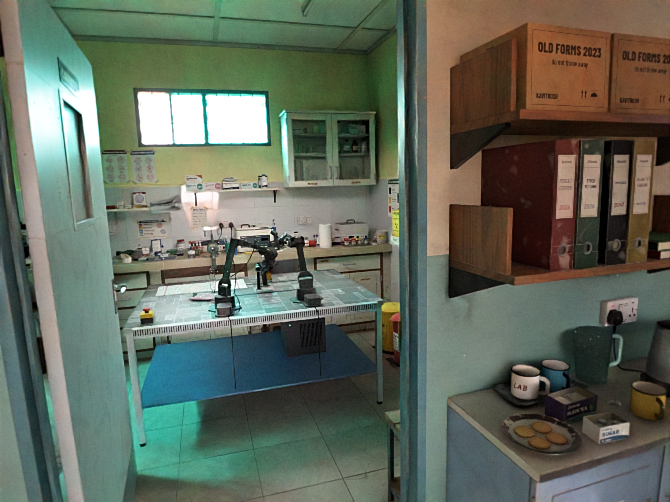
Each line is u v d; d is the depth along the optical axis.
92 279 1.592
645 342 1.576
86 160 1.665
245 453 2.388
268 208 4.401
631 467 1.072
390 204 4.192
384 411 2.791
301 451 2.393
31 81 1.063
